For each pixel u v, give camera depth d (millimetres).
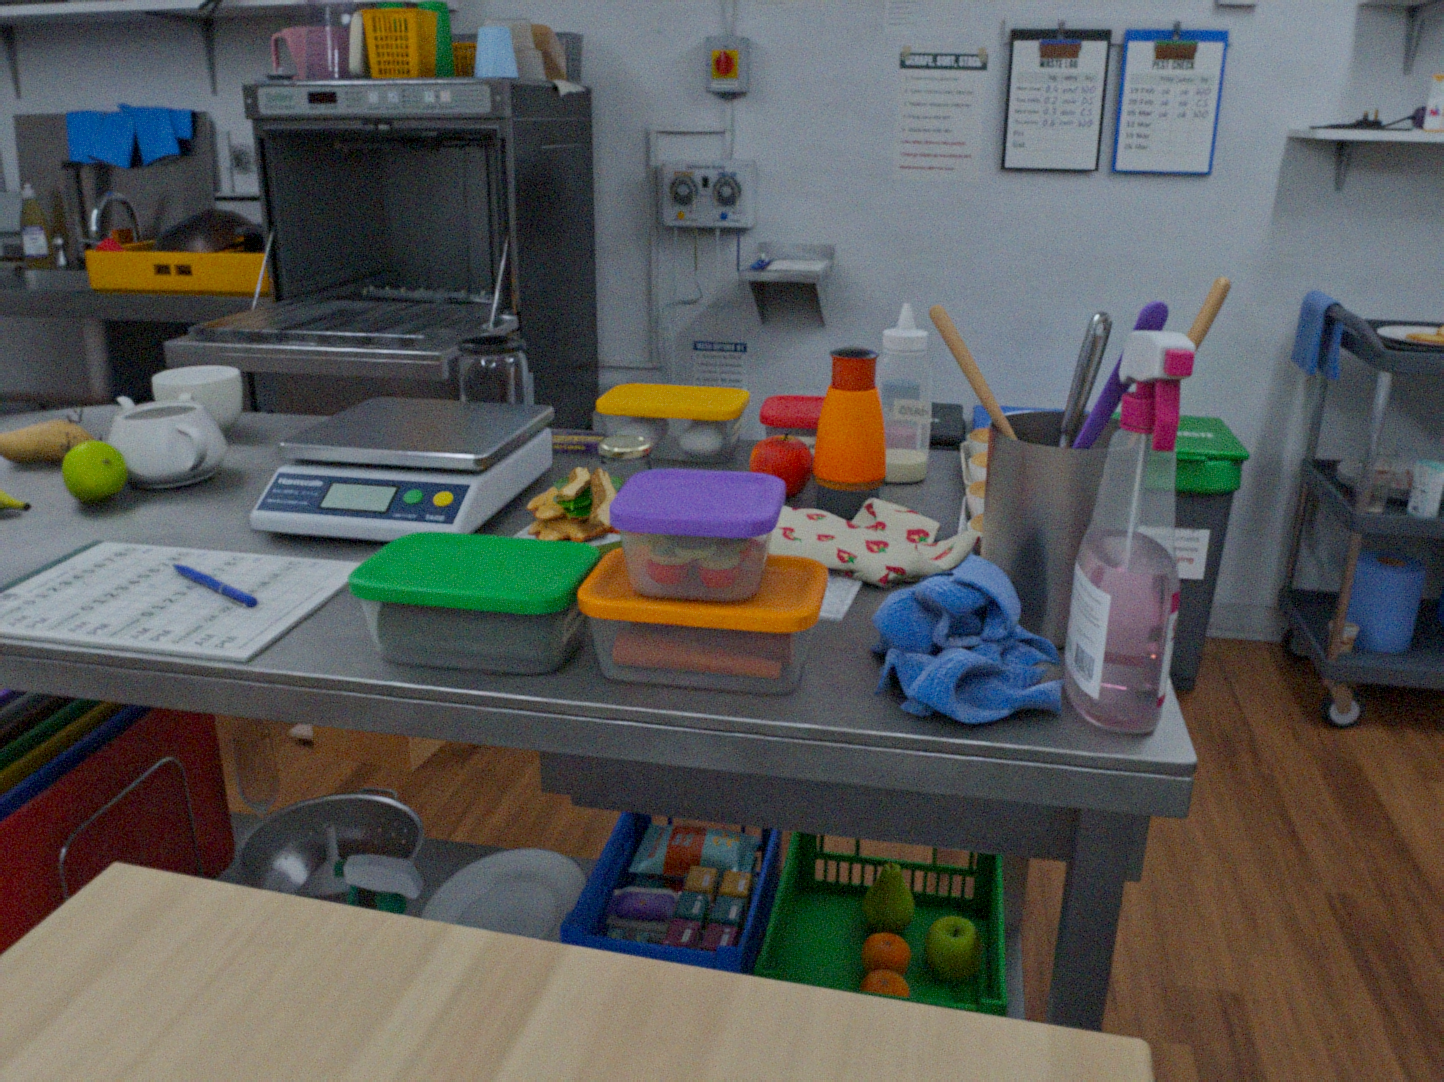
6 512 1270
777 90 2965
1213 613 3172
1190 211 2865
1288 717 2754
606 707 862
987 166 2925
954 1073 567
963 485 1377
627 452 1268
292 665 920
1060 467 903
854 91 2929
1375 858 2221
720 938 1428
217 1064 568
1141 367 770
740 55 2893
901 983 1466
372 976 630
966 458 1464
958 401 3128
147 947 649
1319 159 2770
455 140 2821
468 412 1352
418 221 3156
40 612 1001
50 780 1419
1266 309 2902
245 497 1323
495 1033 591
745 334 3183
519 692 879
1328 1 2659
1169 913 2071
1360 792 2443
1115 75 2800
